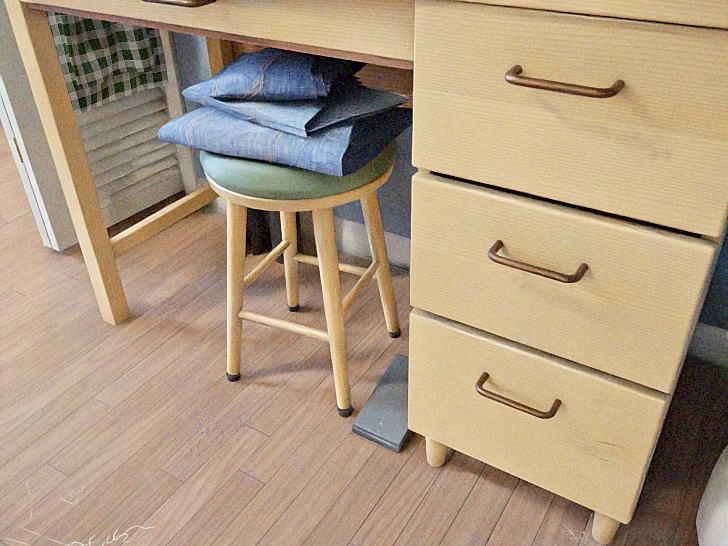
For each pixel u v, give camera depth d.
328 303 1.073
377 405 1.148
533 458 0.893
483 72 0.662
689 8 0.532
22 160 1.501
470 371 0.876
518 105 0.660
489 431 0.913
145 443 1.136
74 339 1.372
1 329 1.406
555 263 0.726
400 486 1.050
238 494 1.044
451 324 0.861
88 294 1.504
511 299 0.782
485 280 0.789
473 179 0.730
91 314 1.442
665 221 0.638
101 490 1.057
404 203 1.472
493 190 0.736
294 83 0.913
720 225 0.613
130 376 1.276
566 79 0.622
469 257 0.785
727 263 1.156
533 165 0.683
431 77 0.696
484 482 1.052
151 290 1.511
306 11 0.762
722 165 0.586
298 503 1.028
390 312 1.310
